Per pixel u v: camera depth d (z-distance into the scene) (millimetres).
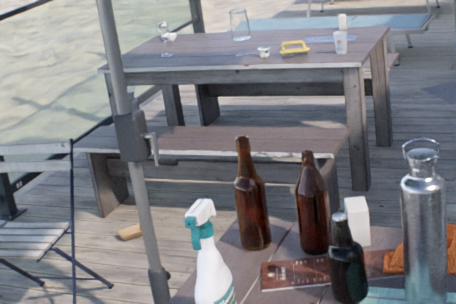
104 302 3425
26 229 3184
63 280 3665
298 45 4345
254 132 3975
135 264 3731
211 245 1305
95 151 4091
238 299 1480
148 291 3470
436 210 1281
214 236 3903
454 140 4677
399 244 1576
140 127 2661
